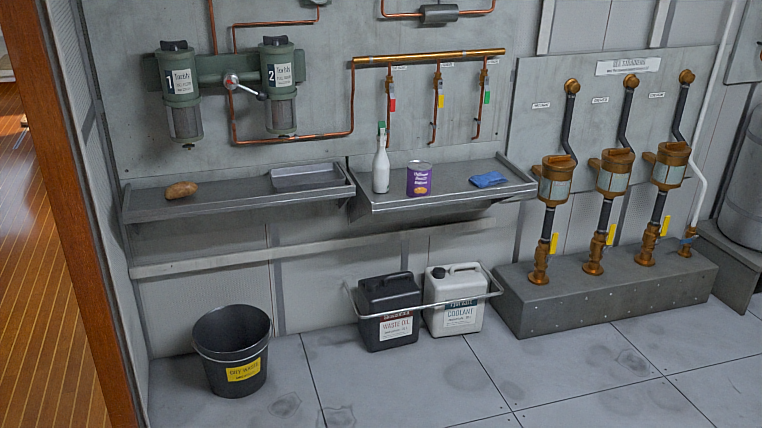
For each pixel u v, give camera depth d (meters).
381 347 2.439
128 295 2.081
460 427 2.114
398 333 2.431
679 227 2.928
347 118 2.136
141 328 2.289
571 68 2.309
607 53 2.325
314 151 2.158
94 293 1.626
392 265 2.526
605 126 2.485
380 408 2.187
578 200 2.659
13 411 2.154
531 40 2.229
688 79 2.449
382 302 2.330
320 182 2.019
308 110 2.080
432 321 2.491
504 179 2.187
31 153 4.224
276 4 1.889
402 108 2.180
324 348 2.469
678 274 2.630
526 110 2.338
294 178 2.115
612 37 2.324
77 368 2.349
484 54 2.121
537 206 2.607
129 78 1.864
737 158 2.824
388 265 2.520
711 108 2.606
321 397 2.230
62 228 1.518
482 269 2.683
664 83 2.471
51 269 2.952
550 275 2.605
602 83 2.382
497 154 2.378
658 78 2.450
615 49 2.353
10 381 2.284
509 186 2.101
